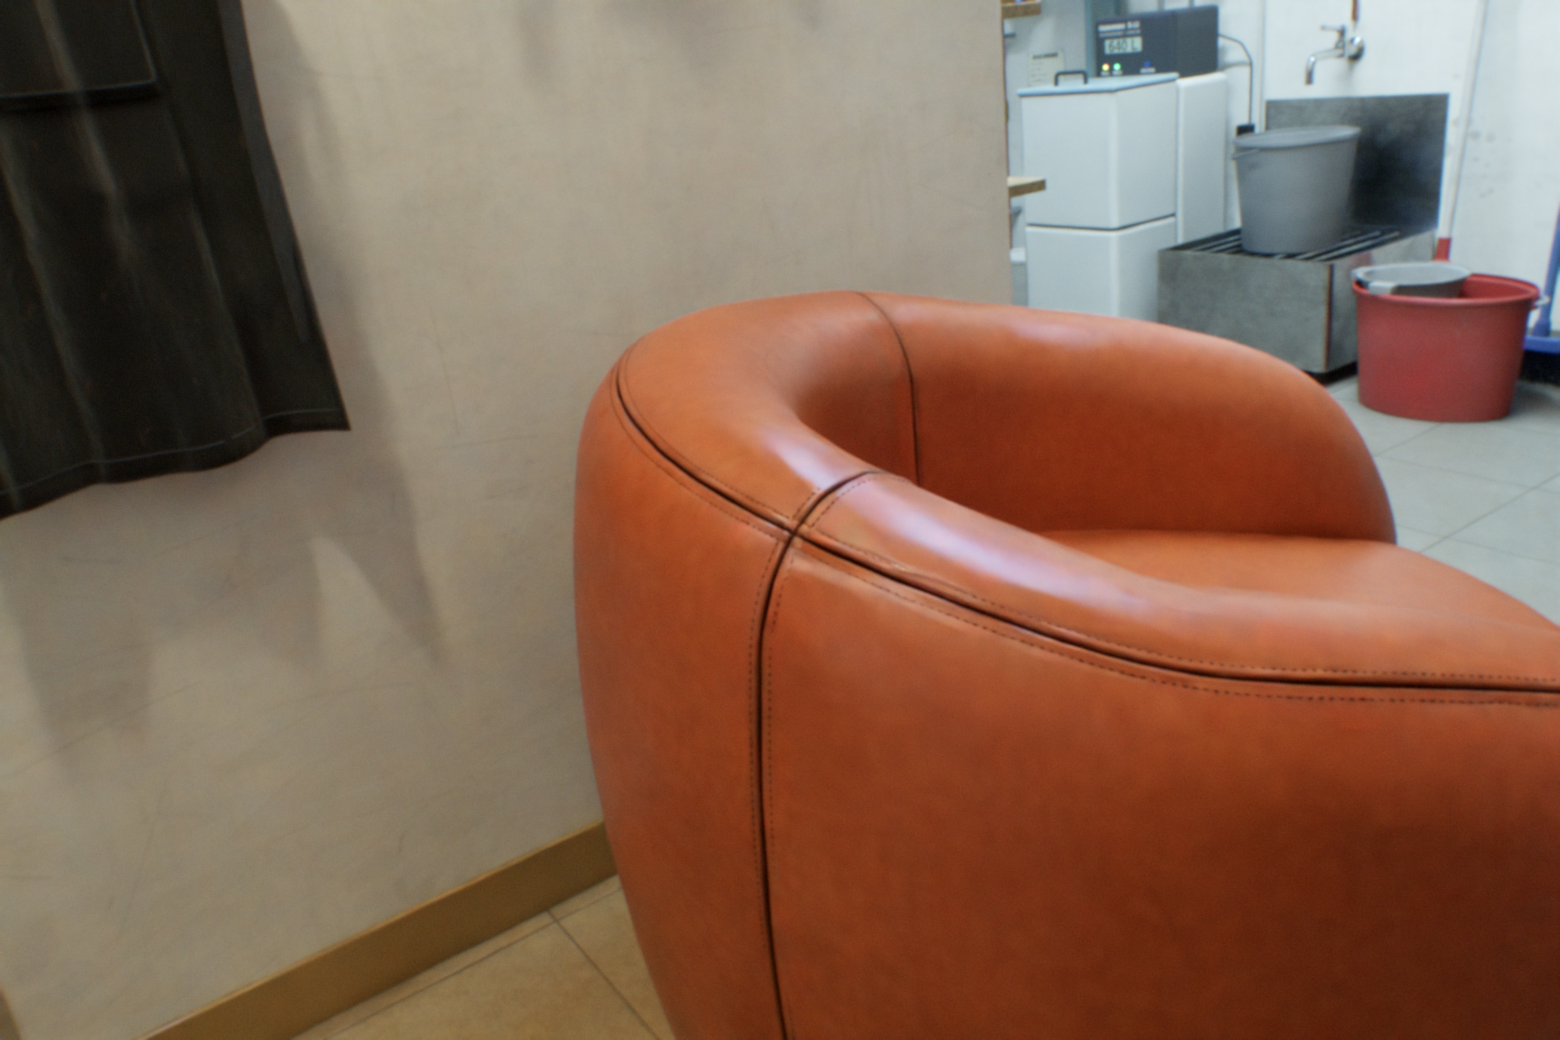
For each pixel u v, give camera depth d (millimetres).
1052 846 603
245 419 1066
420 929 1324
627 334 1307
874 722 635
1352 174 3131
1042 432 1265
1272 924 590
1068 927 613
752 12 1302
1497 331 2470
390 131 1118
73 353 983
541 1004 1272
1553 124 2724
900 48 1423
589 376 1293
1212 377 1245
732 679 693
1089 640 603
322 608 1187
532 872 1390
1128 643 603
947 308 1257
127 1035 1177
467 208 1176
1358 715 582
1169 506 1274
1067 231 3288
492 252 1200
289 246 1025
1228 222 3473
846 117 1403
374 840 1278
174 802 1150
